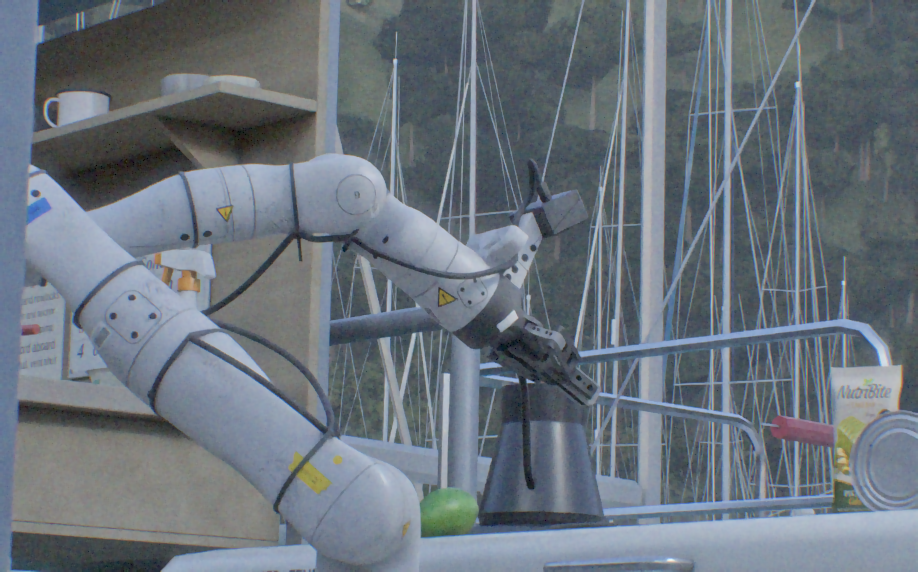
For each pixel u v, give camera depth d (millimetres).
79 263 2296
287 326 3865
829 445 6427
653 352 4991
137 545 3736
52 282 2296
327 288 3864
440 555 2718
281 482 2216
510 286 2520
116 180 4262
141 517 3656
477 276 2480
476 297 2493
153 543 3686
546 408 3076
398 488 2217
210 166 3973
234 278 3981
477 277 2481
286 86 3940
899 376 2777
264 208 2417
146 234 2401
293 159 3904
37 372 4370
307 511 2205
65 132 4064
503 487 3060
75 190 4352
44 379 3519
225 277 3999
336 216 2429
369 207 2434
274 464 2219
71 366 4279
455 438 3737
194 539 3711
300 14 3936
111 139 4089
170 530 3686
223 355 2241
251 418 2233
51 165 4292
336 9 3932
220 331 2287
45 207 2321
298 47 3930
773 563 2365
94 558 4067
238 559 2989
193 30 4147
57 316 4345
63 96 4191
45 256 2297
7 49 1086
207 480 3736
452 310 2495
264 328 3907
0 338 1070
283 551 2934
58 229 2310
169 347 2259
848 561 2300
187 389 2250
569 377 2535
